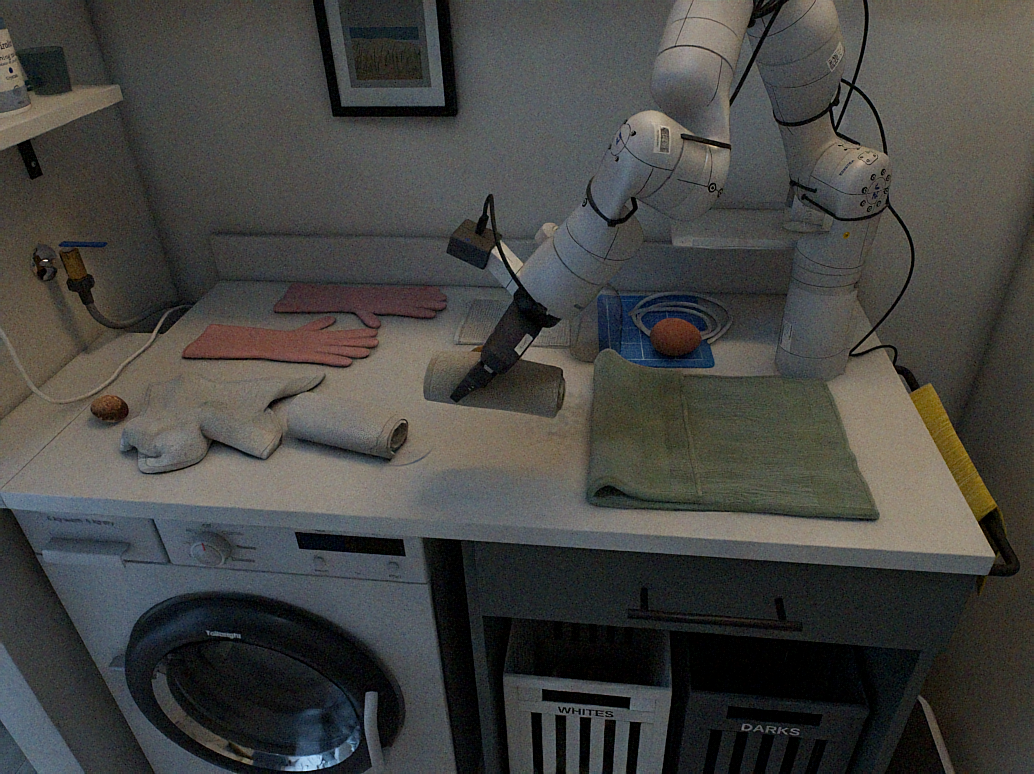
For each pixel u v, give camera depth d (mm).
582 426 1031
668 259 1329
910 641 915
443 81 1206
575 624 1856
